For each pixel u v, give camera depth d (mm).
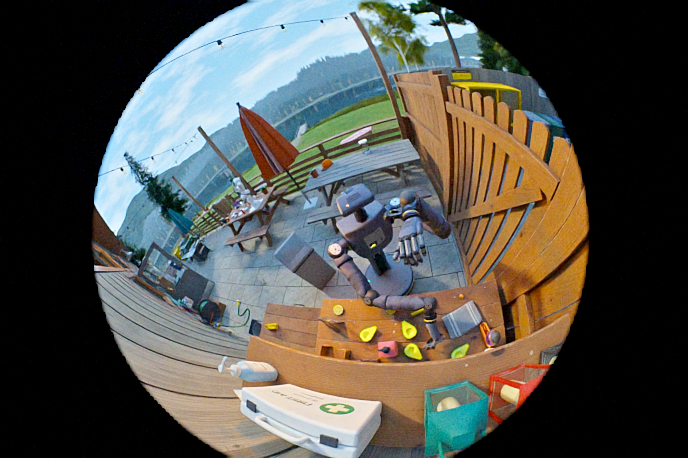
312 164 3418
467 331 544
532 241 338
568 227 135
